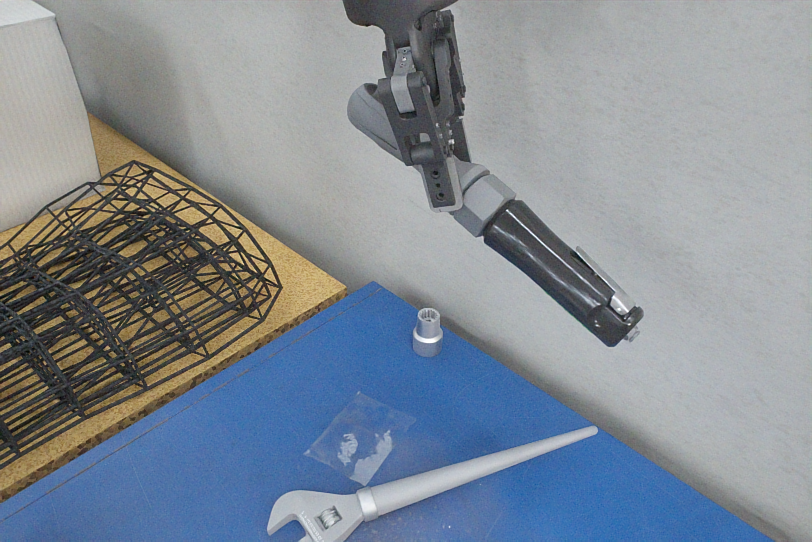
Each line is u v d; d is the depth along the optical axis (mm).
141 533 557
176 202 815
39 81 874
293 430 640
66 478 596
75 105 917
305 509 560
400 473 605
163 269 846
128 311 745
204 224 805
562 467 612
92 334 774
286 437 633
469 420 652
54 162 931
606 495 590
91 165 974
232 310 809
